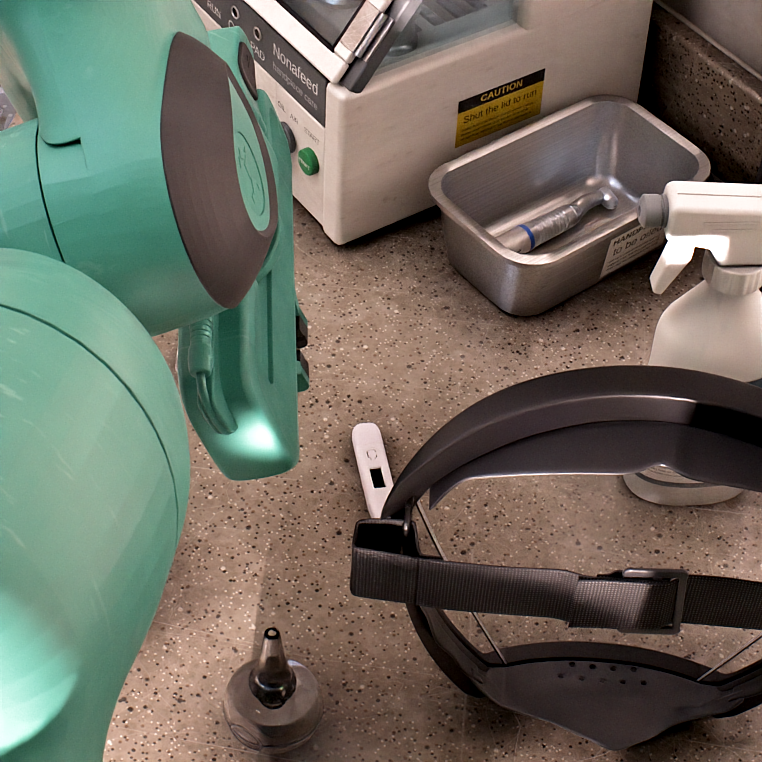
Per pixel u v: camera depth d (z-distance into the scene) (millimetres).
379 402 1083
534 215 1231
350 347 1121
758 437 772
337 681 912
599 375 782
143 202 628
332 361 1111
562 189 1248
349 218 1177
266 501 1014
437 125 1180
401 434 1062
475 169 1182
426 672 919
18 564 332
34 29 655
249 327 788
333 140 1140
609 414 780
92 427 385
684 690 888
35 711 327
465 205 1190
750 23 1218
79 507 360
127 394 412
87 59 651
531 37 1189
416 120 1164
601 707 874
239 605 951
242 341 780
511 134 1200
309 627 941
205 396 755
